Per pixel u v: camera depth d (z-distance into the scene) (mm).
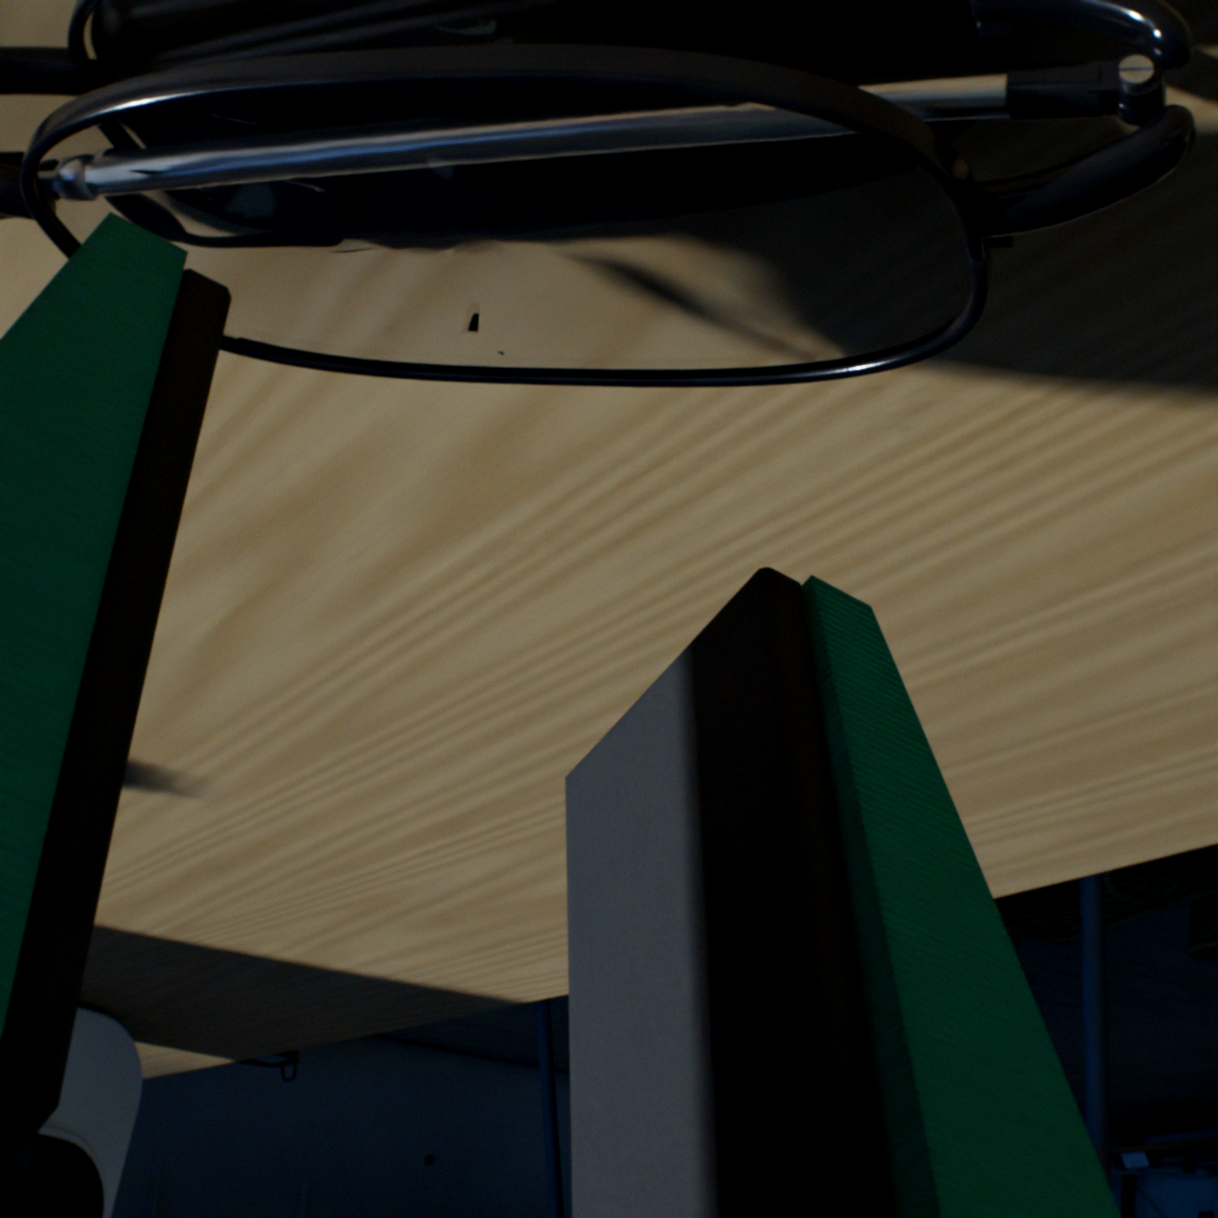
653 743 72
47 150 90
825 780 64
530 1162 5143
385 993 344
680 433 135
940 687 176
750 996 59
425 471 144
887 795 64
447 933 292
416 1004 351
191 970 345
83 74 98
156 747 217
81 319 56
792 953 58
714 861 65
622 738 75
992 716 181
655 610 165
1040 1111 56
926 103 83
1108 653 164
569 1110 5252
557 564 158
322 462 145
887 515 144
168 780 229
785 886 60
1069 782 198
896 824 63
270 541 159
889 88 84
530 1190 5118
